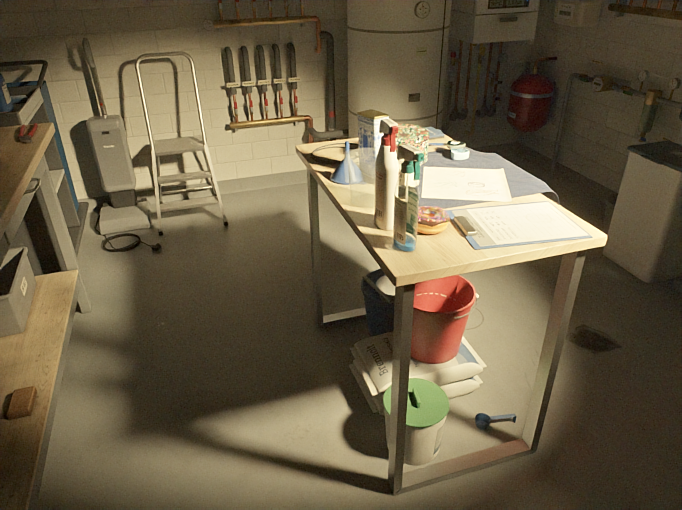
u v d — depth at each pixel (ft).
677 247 8.608
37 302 7.273
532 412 5.726
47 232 8.092
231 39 10.863
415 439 5.586
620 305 8.341
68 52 10.103
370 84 10.421
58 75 10.230
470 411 6.503
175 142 10.741
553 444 6.055
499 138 14.005
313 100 11.992
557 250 4.408
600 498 5.458
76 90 10.447
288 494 5.561
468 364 6.437
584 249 4.503
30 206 7.836
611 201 10.404
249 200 12.048
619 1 10.126
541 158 13.433
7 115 7.184
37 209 7.886
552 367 5.292
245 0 10.598
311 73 11.688
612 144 11.146
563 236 4.487
